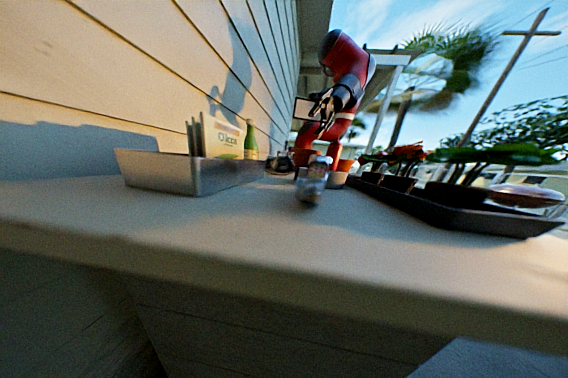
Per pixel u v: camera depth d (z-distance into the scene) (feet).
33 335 0.540
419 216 0.432
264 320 0.493
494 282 0.200
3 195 0.308
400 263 0.220
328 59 1.255
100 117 0.598
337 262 0.207
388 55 4.050
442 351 1.565
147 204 0.340
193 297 0.498
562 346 0.169
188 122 0.578
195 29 0.924
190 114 1.006
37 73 0.441
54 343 0.593
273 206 0.420
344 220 0.370
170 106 0.859
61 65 0.479
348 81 1.187
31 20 0.420
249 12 1.439
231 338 0.576
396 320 0.190
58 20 0.462
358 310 0.193
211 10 1.000
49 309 0.568
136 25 0.636
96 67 0.554
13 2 0.393
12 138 0.428
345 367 0.542
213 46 1.067
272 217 0.341
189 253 0.199
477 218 0.343
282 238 0.255
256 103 2.038
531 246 0.331
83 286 0.652
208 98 1.150
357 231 0.314
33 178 0.471
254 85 1.842
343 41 1.131
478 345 1.657
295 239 0.256
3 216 0.235
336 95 1.182
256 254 0.206
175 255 0.200
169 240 0.217
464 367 1.451
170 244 0.209
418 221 0.422
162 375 1.199
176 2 0.768
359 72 1.195
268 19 1.854
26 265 0.493
